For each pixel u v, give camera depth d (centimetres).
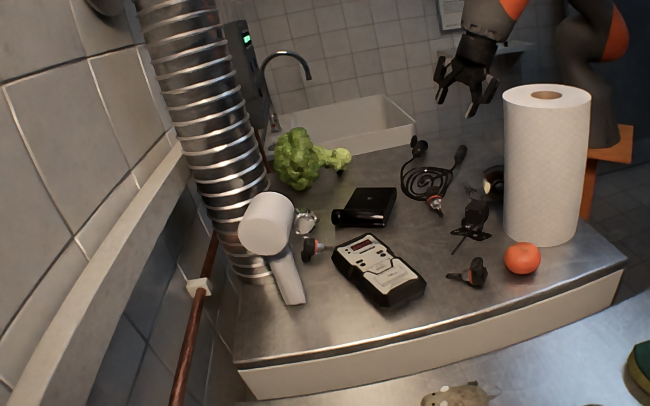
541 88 48.7
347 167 88.1
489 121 233.1
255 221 42.0
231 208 50.0
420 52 210.2
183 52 40.7
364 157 94.3
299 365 44.1
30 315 20.9
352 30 201.8
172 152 54.3
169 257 47.6
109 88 41.0
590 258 45.5
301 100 217.1
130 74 47.4
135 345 33.1
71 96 32.7
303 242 65.7
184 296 48.6
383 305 46.0
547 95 47.6
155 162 50.7
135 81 48.7
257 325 48.9
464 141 91.4
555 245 49.9
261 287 56.4
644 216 172.5
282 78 210.5
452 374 35.8
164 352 38.2
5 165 22.2
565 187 45.4
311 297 52.4
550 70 220.5
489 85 67.4
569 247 48.9
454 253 54.6
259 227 42.4
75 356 20.2
